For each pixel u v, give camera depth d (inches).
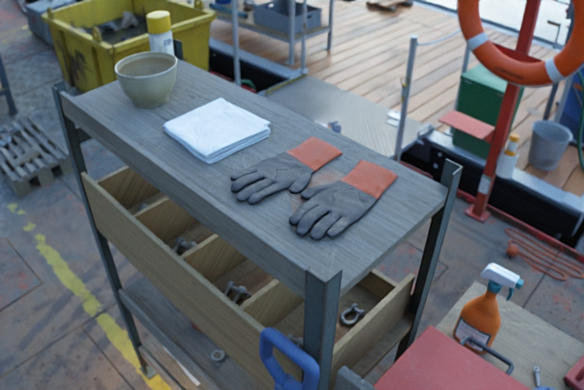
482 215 115.99
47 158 122.84
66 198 119.09
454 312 51.77
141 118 48.19
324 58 186.72
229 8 196.99
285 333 48.68
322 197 38.22
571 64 80.24
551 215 123.24
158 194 65.36
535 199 124.39
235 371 60.80
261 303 45.47
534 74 86.13
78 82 154.84
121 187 60.51
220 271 53.72
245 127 45.31
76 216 113.89
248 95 51.98
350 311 50.34
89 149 136.38
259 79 181.97
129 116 48.52
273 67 179.09
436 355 40.04
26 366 81.40
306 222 35.53
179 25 136.93
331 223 35.91
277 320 49.36
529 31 86.89
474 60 191.57
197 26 144.34
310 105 156.35
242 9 202.14
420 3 248.49
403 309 49.20
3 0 268.31
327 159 42.43
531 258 104.86
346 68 179.96
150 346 79.48
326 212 36.97
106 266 65.59
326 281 29.06
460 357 39.83
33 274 98.77
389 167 42.20
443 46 201.01
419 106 158.60
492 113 126.24
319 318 31.36
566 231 121.68
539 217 125.98
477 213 115.54
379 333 46.87
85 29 163.55
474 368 38.94
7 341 85.23
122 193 61.05
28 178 118.23
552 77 83.91
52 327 88.64
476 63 188.49
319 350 33.37
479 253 106.61
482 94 125.63
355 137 142.02
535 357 46.97
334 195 38.36
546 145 126.42
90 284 97.62
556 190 124.94
